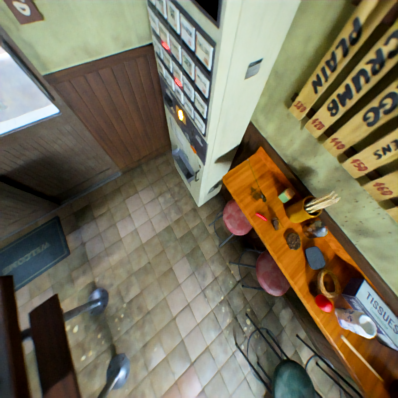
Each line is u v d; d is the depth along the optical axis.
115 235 1.522
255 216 0.737
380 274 0.586
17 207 1.301
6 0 0.591
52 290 1.318
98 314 1.279
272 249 0.687
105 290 1.344
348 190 0.554
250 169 0.833
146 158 1.806
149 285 1.393
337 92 0.444
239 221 1.058
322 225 0.646
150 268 1.444
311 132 0.553
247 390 1.197
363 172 0.471
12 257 1.372
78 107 1.017
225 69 0.448
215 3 0.338
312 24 0.444
